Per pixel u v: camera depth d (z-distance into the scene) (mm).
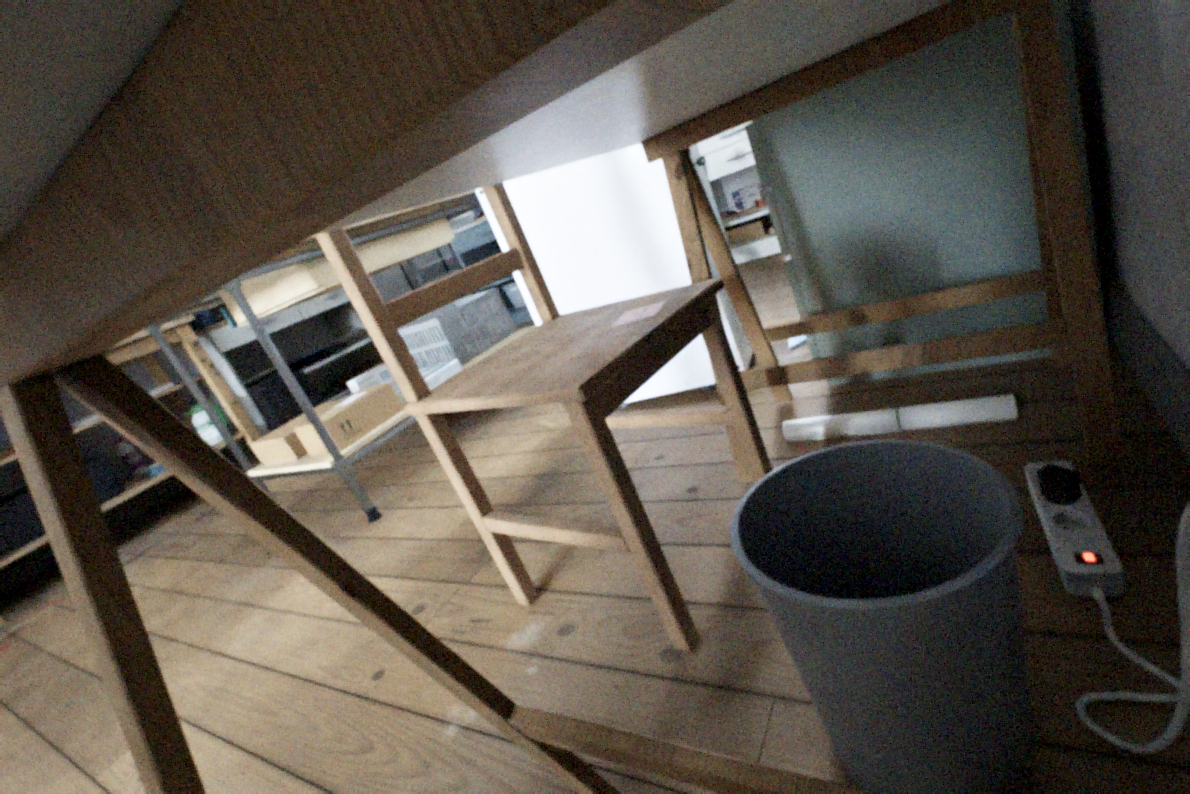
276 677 1153
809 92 929
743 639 804
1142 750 511
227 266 187
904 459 587
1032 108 789
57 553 326
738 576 924
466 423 2339
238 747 997
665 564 787
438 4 91
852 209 1217
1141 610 635
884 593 662
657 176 1424
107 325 214
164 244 162
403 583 1313
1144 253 894
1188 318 753
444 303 980
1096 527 710
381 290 4488
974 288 1070
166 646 1472
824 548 649
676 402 1703
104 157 155
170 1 116
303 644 1231
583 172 1480
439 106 101
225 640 1381
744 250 3237
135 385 341
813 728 651
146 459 3109
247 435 2946
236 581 1700
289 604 1431
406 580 1320
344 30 101
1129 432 894
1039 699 591
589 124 556
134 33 122
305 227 172
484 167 559
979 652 437
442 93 98
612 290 1598
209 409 1921
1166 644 594
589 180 1484
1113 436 824
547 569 1146
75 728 1264
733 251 3228
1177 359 820
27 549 2244
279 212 135
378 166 127
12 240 209
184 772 333
